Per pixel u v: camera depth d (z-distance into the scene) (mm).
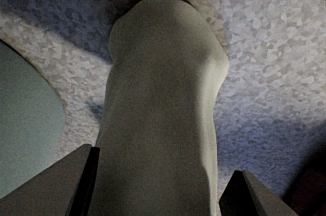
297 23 111
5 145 117
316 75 132
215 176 80
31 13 122
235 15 112
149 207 57
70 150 223
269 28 115
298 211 229
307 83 137
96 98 165
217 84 109
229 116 165
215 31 119
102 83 154
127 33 109
